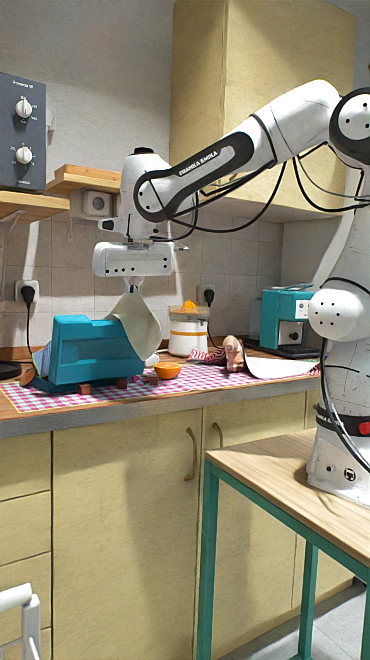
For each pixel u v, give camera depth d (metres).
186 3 1.488
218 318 1.830
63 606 0.974
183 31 1.510
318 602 1.600
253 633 1.429
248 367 1.256
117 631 1.059
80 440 0.949
